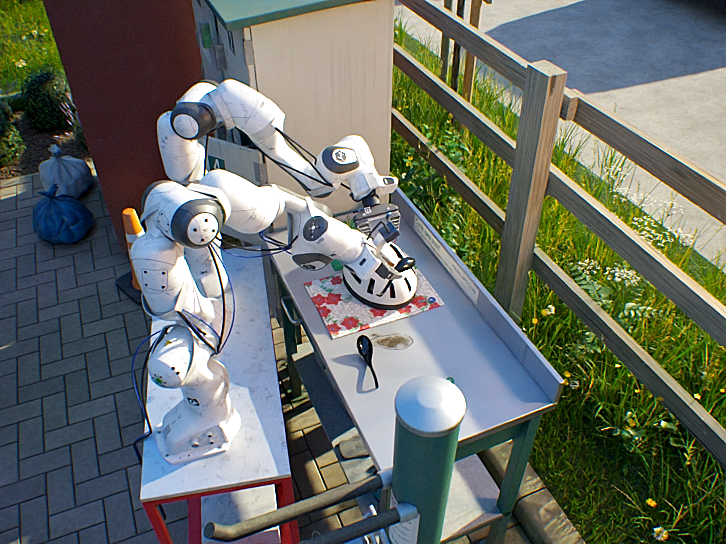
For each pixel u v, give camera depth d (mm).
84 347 2949
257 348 1911
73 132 4328
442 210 3420
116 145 3003
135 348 2943
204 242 1276
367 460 2160
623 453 2357
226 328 1507
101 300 3194
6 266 3406
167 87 2931
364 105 2112
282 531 2106
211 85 1713
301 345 2569
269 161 2100
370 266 1558
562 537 2133
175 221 1244
